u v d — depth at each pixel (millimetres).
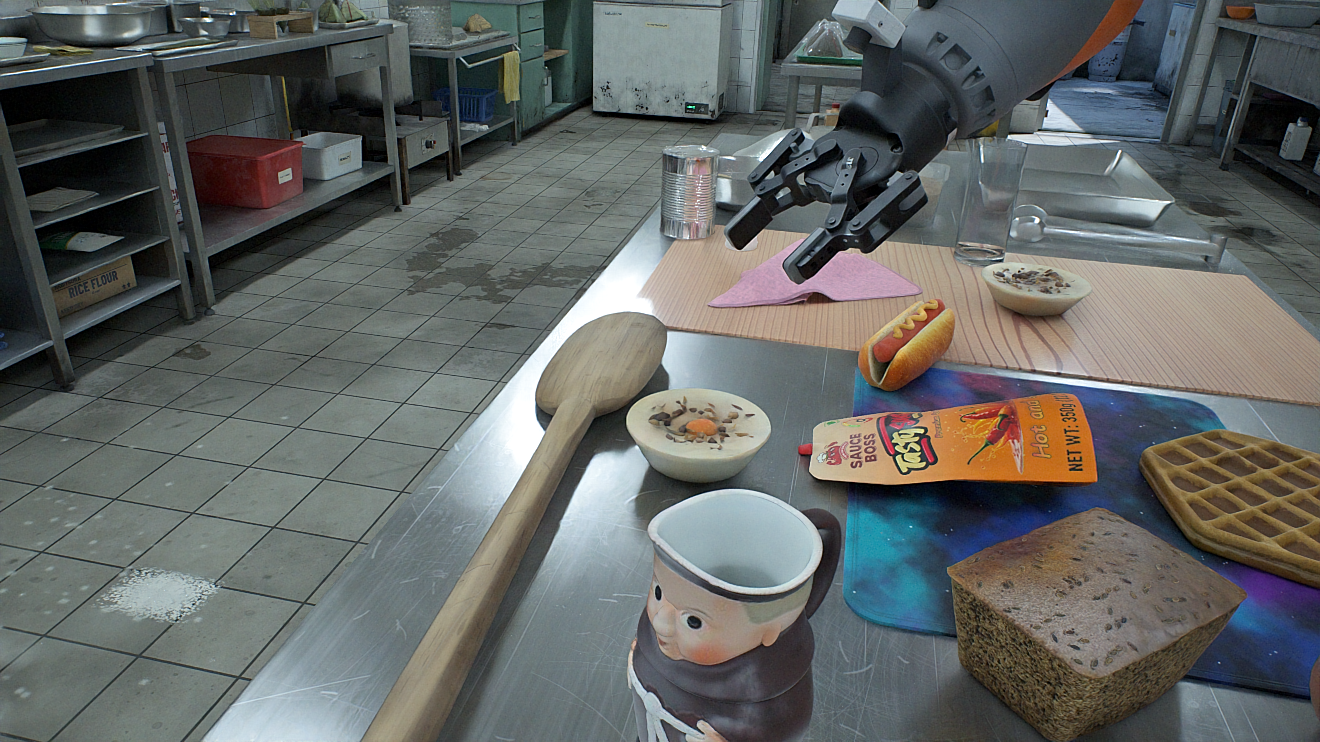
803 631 390
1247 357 897
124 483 2080
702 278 1055
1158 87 8696
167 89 2672
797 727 386
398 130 4274
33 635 1630
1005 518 628
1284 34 4935
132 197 2753
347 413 2415
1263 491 637
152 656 1593
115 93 2617
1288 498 630
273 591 1759
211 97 3720
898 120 623
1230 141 5504
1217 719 472
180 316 2899
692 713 377
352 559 1857
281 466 2168
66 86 2644
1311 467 678
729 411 691
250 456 2204
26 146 2424
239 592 1754
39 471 2114
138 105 2614
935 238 1242
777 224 1279
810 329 925
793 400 786
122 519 1955
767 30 6786
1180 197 4912
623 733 451
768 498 409
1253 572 582
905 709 471
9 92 2696
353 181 3776
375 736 408
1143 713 474
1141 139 6436
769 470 680
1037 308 952
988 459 629
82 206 2490
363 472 2156
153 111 2642
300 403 2458
